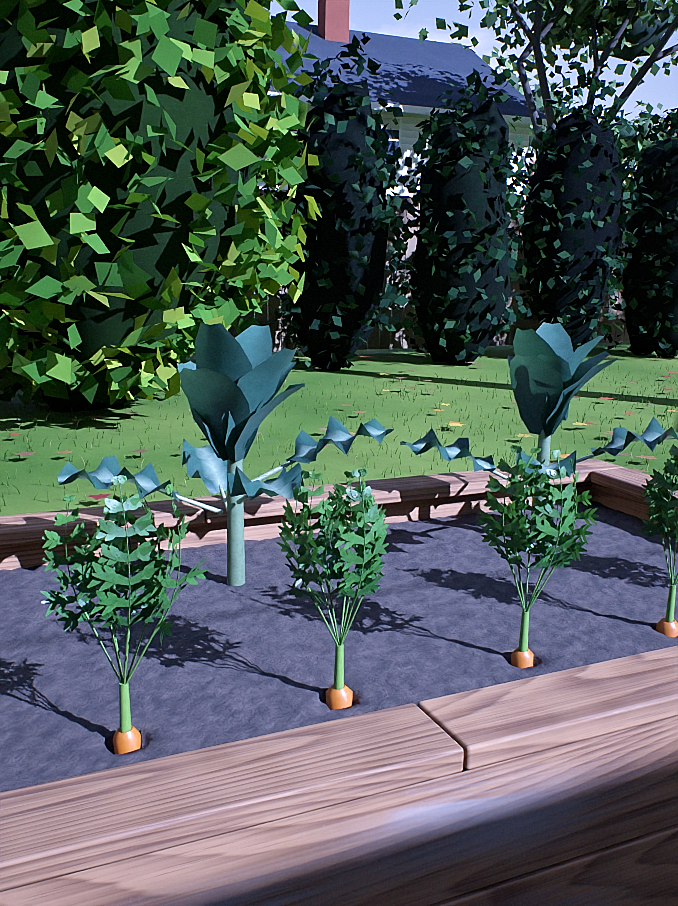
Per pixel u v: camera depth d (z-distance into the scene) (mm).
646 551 1509
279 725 921
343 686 978
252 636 1142
